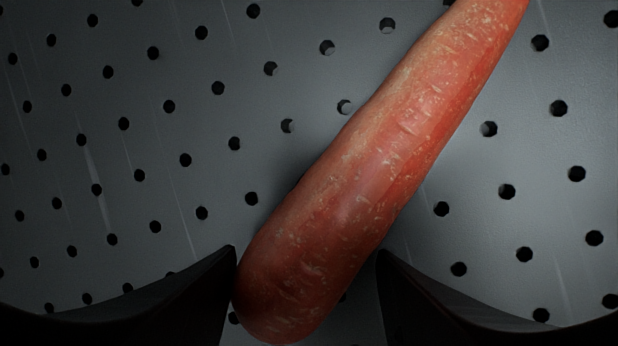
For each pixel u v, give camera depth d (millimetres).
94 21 177
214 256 121
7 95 185
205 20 161
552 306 143
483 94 141
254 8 161
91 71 174
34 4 178
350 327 160
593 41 132
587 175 136
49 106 181
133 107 171
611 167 135
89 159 179
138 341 67
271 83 157
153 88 169
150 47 168
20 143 186
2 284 196
